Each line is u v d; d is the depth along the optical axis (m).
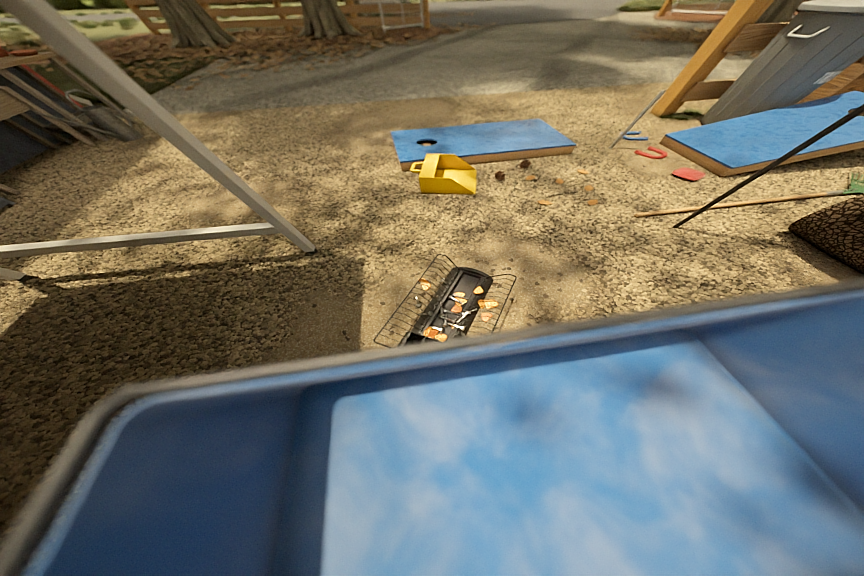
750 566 0.306
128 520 0.192
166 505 0.217
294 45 4.476
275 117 2.100
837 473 0.345
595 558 0.312
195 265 0.996
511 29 5.481
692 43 3.975
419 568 0.309
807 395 0.357
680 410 0.416
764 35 1.481
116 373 0.721
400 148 1.497
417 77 2.877
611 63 3.162
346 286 0.912
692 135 1.505
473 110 2.121
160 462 0.220
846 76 1.514
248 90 2.658
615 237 1.054
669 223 1.106
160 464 0.220
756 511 0.337
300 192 1.331
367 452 0.387
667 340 0.497
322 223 1.156
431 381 0.454
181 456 0.237
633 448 0.384
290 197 1.299
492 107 2.164
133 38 5.258
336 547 0.322
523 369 0.465
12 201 1.323
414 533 0.329
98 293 0.909
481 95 2.391
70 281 0.949
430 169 1.243
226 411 0.293
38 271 0.985
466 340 0.228
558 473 0.366
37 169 1.558
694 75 1.668
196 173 1.482
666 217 1.134
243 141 1.781
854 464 0.328
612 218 1.137
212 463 0.264
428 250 1.022
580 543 0.321
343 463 0.378
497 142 1.527
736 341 0.429
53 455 0.597
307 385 0.444
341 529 0.333
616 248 1.012
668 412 0.415
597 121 1.907
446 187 1.248
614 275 0.924
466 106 2.191
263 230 0.834
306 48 4.246
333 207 1.236
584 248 1.020
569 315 0.817
